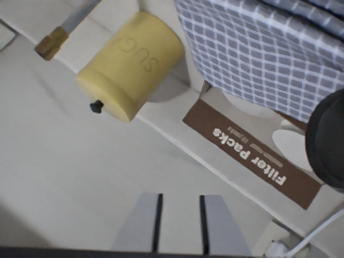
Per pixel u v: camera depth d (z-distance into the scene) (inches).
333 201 22.03
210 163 22.57
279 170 20.21
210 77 14.56
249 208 23.23
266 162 20.30
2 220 22.78
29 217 22.86
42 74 25.63
